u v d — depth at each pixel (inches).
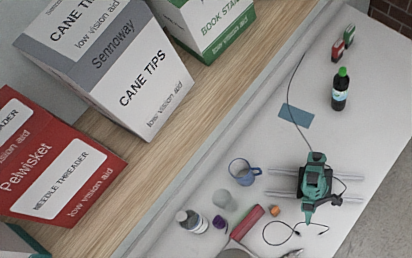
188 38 20.98
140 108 19.45
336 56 44.50
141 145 21.71
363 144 43.41
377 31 47.51
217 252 39.79
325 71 45.83
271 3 24.51
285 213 41.06
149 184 21.11
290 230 40.58
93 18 15.12
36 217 17.57
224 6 20.79
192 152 22.53
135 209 20.72
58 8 15.21
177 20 19.67
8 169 14.80
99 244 20.17
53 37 14.84
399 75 45.91
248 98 41.01
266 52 23.55
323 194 37.66
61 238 20.21
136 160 21.47
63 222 19.43
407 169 80.57
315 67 45.95
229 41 23.27
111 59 16.07
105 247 20.15
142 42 17.20
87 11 15.20
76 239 20.21
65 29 14.95
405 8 56.62
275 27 24.03
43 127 15.11
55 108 20.36
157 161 21.48
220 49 23.02
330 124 43.98
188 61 23.24
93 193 20.20
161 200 37.00
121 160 20.67
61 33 14.90
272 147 43.07
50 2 15.28
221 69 23.14
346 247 75.88
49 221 18.48
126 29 15.98
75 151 17.34
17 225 20.16
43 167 16.25
